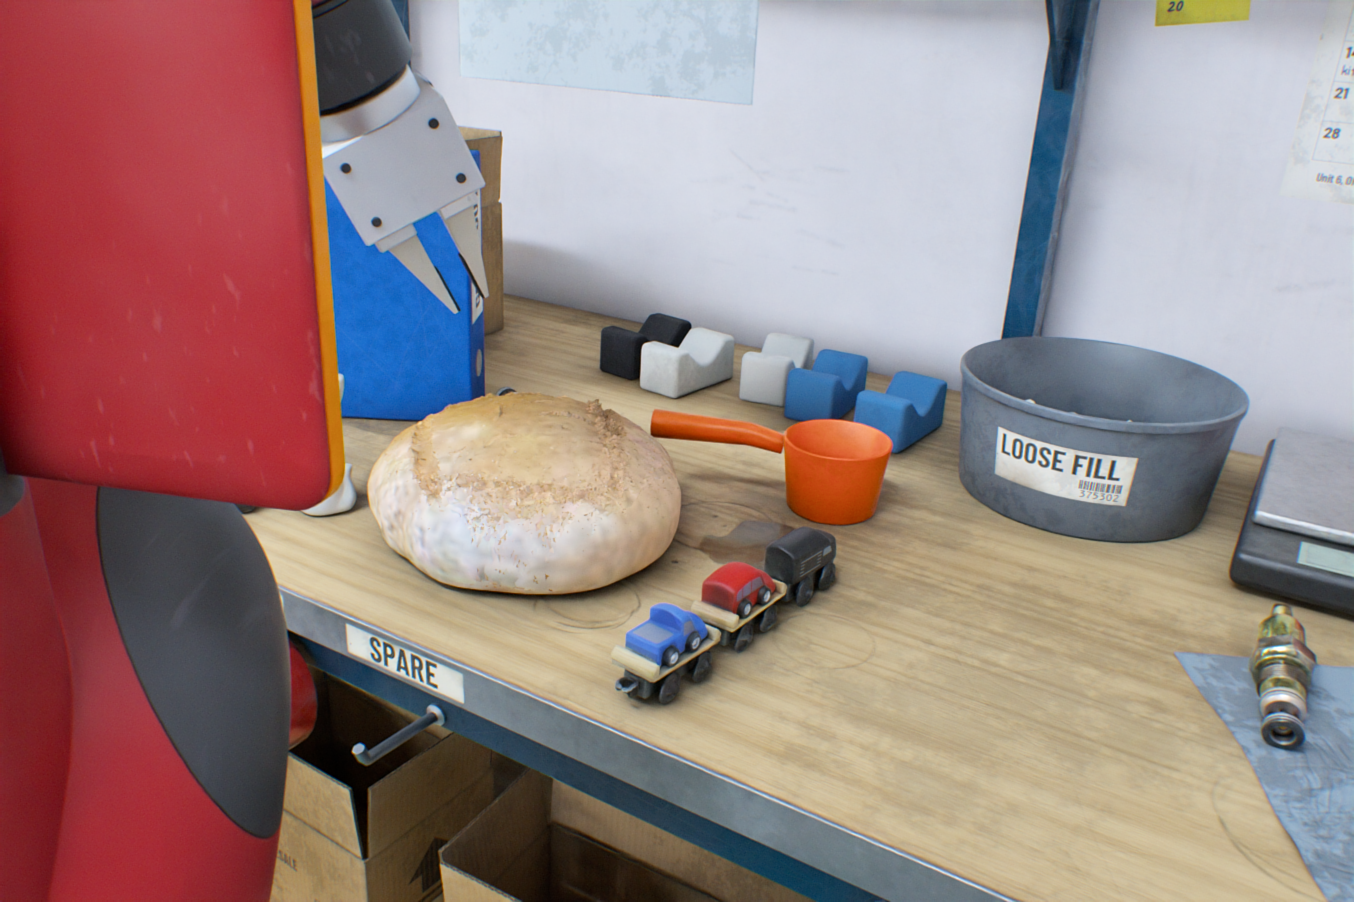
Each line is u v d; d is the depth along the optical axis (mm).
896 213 1177
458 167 661
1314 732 647
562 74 781
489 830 1149
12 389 292
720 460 987
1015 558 836
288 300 271
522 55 794
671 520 787
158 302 274
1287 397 1033
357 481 914
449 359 1016
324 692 1470
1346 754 629
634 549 752
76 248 273
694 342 1181
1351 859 548
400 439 815
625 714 636
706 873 1151
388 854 1198
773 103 1212
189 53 250
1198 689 684
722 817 600
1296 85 956
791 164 1223
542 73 790
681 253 1332
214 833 355
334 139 633
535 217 1431
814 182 1215
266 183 260
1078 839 556
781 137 1220
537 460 754
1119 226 1065
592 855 1227
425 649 693
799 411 1081
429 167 654
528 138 1399
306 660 813
